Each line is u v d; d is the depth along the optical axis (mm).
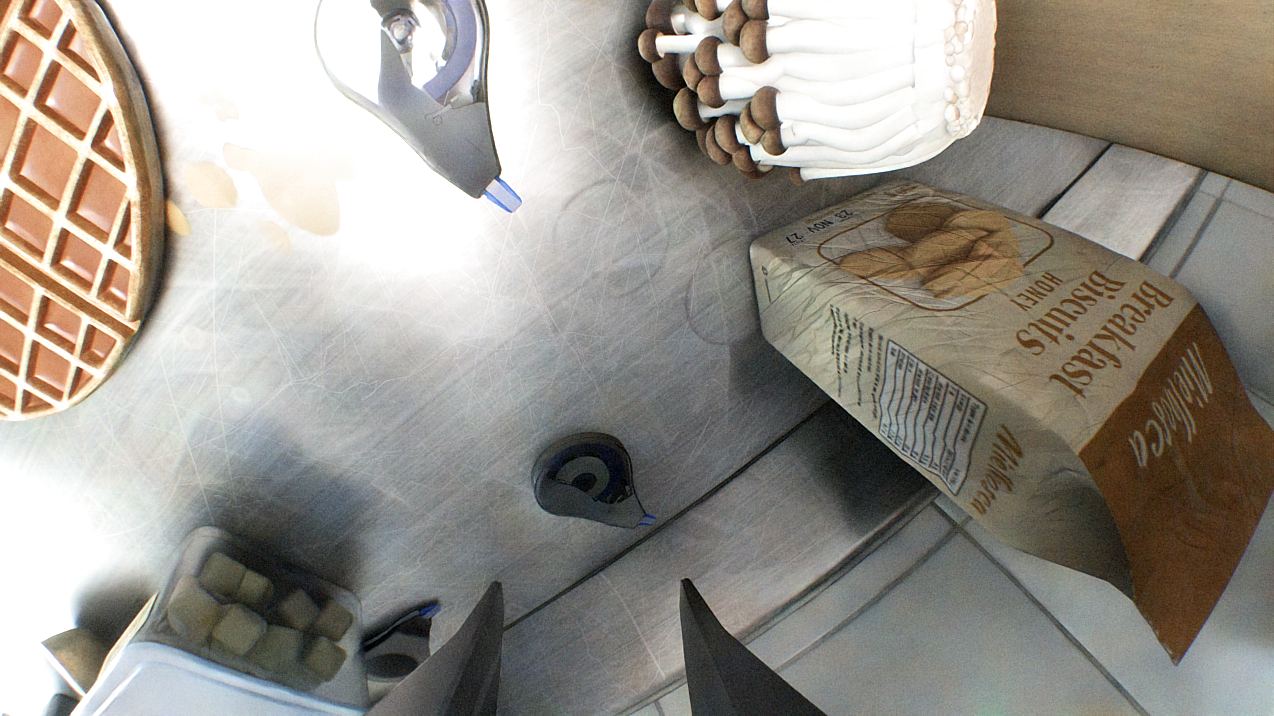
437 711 80
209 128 106
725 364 243
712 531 278
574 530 267
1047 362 106
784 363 260
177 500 159
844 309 157
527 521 249
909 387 140
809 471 273
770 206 202
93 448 131
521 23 129
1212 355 94
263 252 133
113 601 165
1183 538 79
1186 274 210
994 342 118
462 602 267
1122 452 85
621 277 194
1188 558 76
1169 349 96
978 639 177
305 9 101
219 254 126
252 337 145
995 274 140
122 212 93
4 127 64
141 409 135
